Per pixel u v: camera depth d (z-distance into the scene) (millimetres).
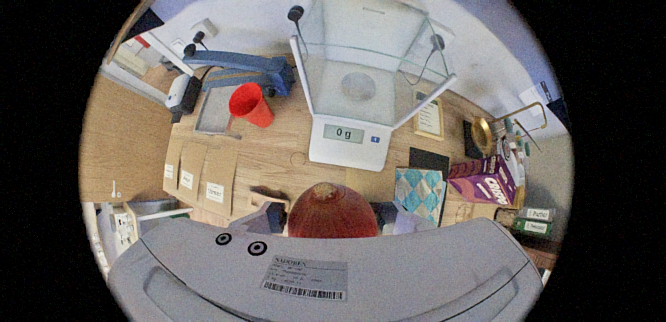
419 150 425
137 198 660
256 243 53
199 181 436
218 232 56
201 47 356
